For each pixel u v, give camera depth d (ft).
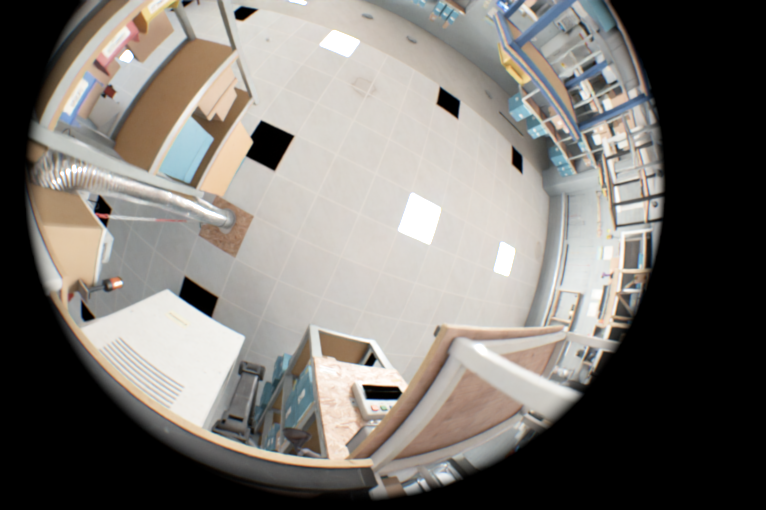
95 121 2.231
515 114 8.765
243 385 1.004
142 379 0.404
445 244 8.626
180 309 1.486
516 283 9.287
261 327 6.217
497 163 10.685
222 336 1.527
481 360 0.621
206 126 3.345
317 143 8.331
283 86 8.571
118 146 1.680
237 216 6.988
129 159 1.716
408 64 10.660
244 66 2.719
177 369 0.735
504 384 0.401
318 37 9.735
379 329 7.146
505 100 12.818
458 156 9.900
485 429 0.677
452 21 9.502
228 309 6.089
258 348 5.924
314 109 8.647
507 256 9.427
